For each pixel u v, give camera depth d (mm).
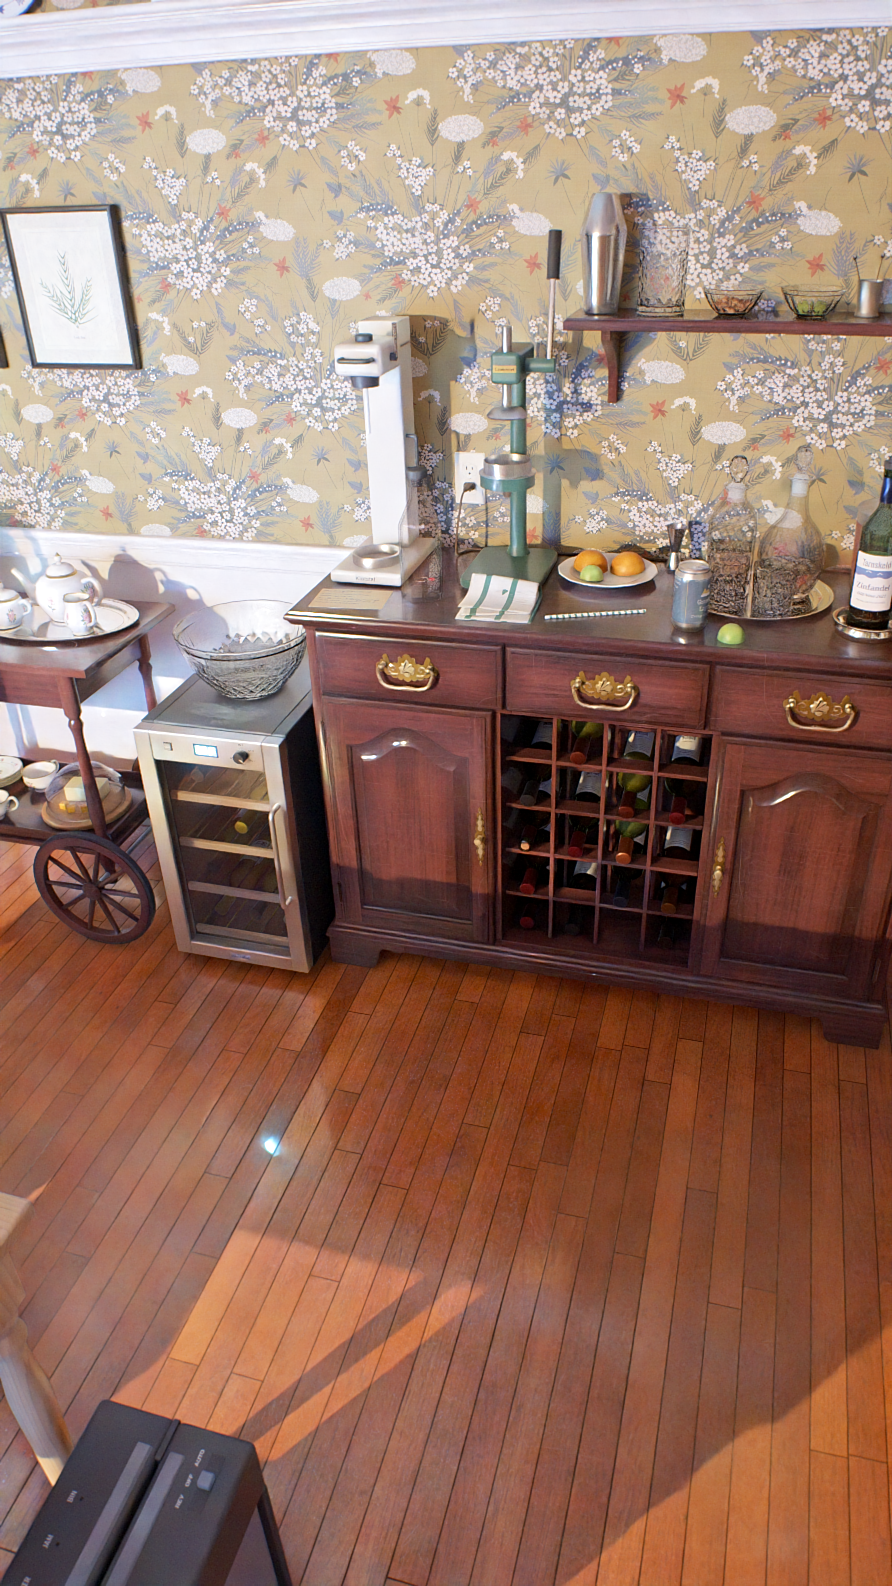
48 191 2315
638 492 2306
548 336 2026
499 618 2054
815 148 1903
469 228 2129
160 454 2566
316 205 2184
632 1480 1563
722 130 1928
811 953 2220
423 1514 1530
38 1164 2100
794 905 2173
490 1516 1526
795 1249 1891
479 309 2203
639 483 2296
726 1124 2143
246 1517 1229
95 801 2561
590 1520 1517
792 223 1973
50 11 2125
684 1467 1576
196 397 2468
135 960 2637
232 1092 2255
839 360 2069
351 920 2520
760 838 2116
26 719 3112
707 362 2137
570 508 2364
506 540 2442
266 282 2291
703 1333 1760
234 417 2468
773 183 1948
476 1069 2294
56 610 2533
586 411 2249
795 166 1925
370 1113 2196
